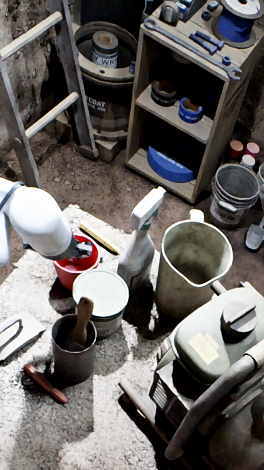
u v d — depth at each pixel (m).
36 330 1.131
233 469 0.961
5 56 1.865
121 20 2.294
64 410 1.099
